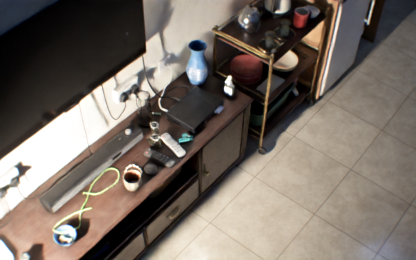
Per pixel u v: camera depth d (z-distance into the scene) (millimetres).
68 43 2238
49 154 2607
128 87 2799
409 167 3463
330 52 3517
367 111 3785
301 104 3814
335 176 3406
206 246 3064
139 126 2911
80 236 2460
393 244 3084
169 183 2966
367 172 3431
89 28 2295
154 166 2699
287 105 3609
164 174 2706
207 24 3171
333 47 3488
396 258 3022
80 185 2597
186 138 2825
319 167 3451
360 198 3298
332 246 3075
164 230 3046
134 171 2626
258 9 3094
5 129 2186
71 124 2631
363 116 3753
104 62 2495
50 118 2385
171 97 3049
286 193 3315
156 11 2719
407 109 3809
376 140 3610
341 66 3839
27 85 2166
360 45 4262
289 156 3506
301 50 3505
